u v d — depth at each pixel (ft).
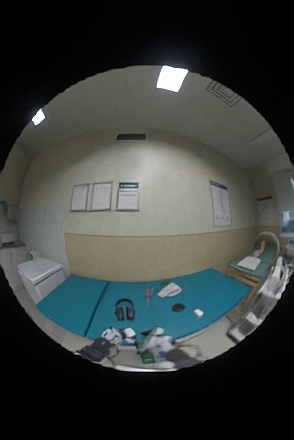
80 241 2.590
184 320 0.972
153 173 3.091
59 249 2.385
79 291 1.567
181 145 3.407
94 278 2.568
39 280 0.846
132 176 2.975
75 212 2.612
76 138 2.638
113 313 1.179
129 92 1.026
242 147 2.523
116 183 2.883
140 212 2.952
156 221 3.011
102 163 2.833
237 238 3.691
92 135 2.787
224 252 3.456
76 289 1.596
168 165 3.204
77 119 1.634
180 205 3.170
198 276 2.621
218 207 3.461
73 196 2.599
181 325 0.856
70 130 2.083
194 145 3.558
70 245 2.506
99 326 0.723
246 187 4.274
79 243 2.578
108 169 2.860
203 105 1.227
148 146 3.141
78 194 2.636
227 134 2.282
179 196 3.184
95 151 2.800
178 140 3.413
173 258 3.032
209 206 3.389
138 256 2.864
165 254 2.997
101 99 1.065
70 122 1.582
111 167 2.879
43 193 2.314
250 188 4.463
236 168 4.181
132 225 2.894
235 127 1.508
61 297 1.026
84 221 2.657
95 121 2.221
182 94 0.981
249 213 4.124
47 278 1.191
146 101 1.582
